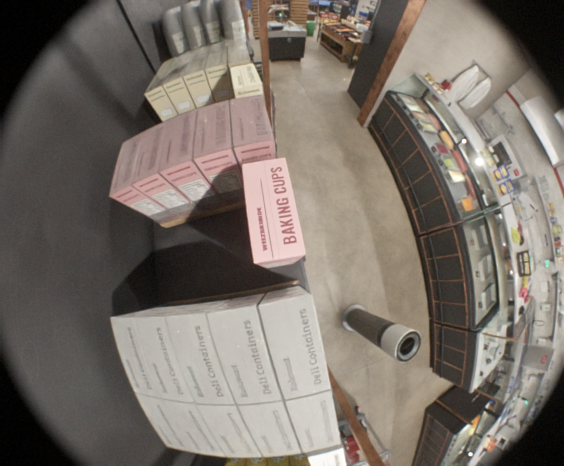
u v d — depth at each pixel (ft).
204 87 1.042
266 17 0.848
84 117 0.431
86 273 0.539
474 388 2.249
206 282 1.208
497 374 3.797
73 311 0.385
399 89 4.804
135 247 1.044
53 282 0.305
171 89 0.924
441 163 4.152
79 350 0.331
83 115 0.416
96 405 0.243
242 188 1.063
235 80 0.831
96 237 0.657
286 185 0.665
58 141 0.293
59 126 0.265
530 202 2.664
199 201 1.065
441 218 4.561
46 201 0.288
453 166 4.215
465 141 6.397
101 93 0.497
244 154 0.747
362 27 5.526
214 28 1.072
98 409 0.238
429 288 5.543
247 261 1.250
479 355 2.577
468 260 3.547
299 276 1.238
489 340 2.425
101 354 0.457
